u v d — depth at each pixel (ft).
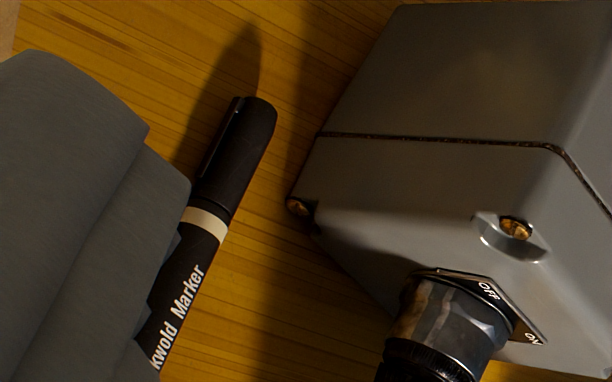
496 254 1.616
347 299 1.891
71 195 0.181
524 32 1.725
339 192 1.728
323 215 1.737
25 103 0.192
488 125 1.659
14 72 0.202
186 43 1.641
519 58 1.702
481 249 1.621
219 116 1.691
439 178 1.653
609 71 1.650
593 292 1.677
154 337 1.564
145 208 0.199
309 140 1.817
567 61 1.658
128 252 0.185
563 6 1.719
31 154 0.181
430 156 1.679
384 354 1.734
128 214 0.193
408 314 1.724
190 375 1.677
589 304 1.677
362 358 1.921
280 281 1.790
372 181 1.708
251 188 1.741
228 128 1.666
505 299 1.704
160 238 0.195
